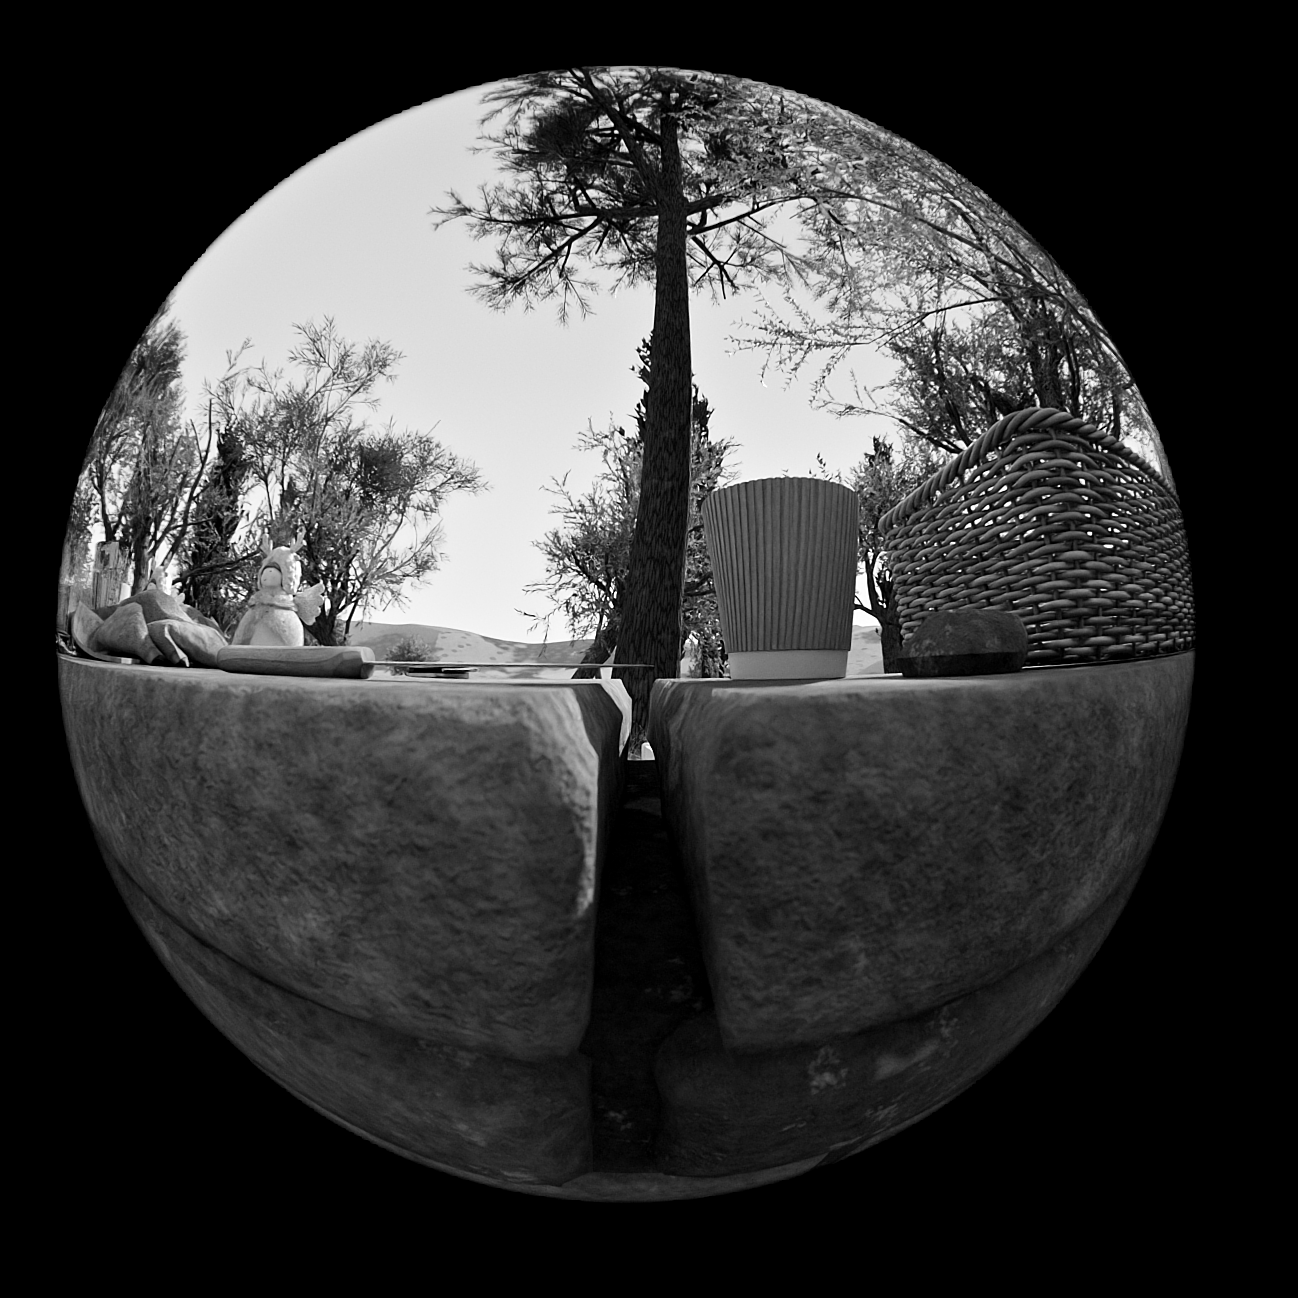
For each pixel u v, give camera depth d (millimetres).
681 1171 76
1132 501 149
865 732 69
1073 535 158
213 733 70
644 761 446
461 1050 89
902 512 327
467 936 63
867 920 63
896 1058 78
